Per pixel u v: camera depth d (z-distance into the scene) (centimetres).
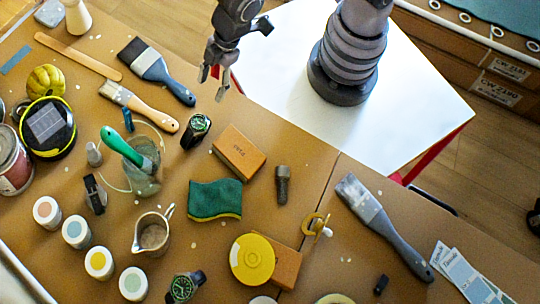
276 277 62.9
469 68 155.7
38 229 74.8
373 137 94.6
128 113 82.0
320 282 63.5
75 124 87.3
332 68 98.5
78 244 68.5
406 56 109.1
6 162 73.2
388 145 92.6
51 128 82.8
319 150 79.9
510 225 125.4
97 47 104.4
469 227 65.4
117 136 69.2
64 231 69.2
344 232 68.4
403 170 144.2
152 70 95.8
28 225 75.5
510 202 130.2
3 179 74.2
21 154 76.8
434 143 91.0
